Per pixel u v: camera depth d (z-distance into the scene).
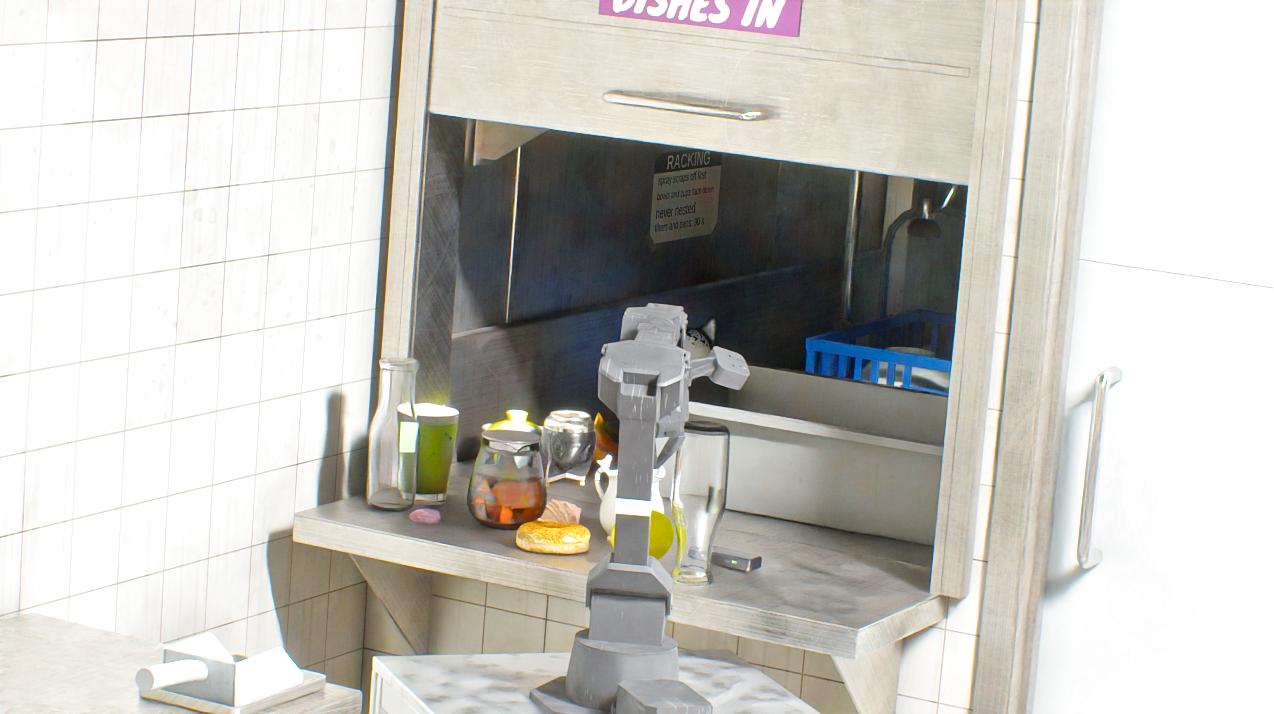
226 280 4.320
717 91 4.355
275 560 4.522
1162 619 4.227
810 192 5.877
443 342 4.727
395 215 4.609
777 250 5.789
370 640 4.752
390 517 4.468
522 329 4.976
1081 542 4.210
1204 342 4.158
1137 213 4.182
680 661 4.163
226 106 4.260
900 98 4.229
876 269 6.112
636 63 4.408
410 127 4.581
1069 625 4.291
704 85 4.363
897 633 4.170
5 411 3.949
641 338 3.908
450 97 4.555
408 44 4.568
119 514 4.186
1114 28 4.169
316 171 4.469
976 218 4.188
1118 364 4.218
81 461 4.098
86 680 3.750
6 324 3.926
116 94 4.049
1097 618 4.271
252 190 4.341
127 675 3.785
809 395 4.968
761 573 4.314
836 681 4.396
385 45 4.573
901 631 4.181
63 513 4.081
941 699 4.324
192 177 4.218
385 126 4.605
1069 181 4.183
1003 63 4.145
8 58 3.854
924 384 5.618
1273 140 4.084
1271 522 4.141
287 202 4.418
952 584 4.260
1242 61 4.092
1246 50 4.088
